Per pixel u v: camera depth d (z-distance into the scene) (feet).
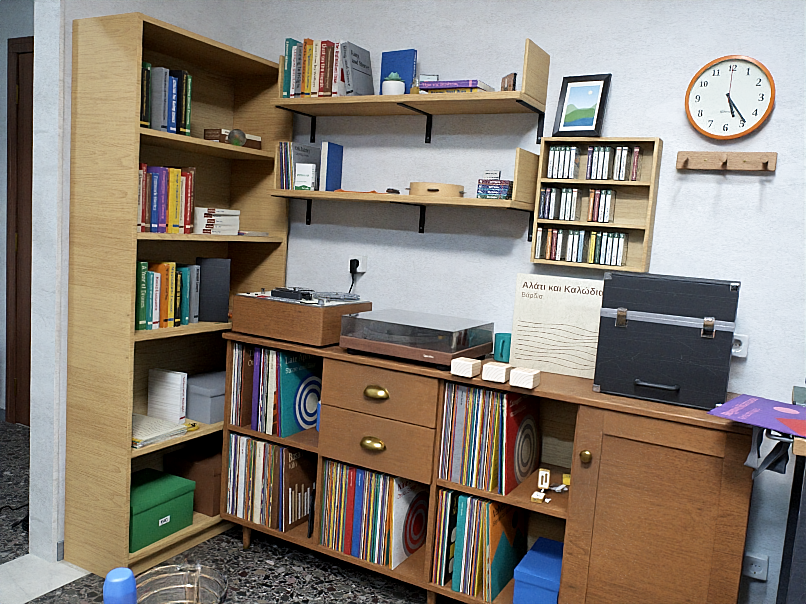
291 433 8.521
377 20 8.947
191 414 9.125
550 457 8.119
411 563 7.925
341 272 9.467
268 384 8.444
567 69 7.821
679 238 7.369
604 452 6.453
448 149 8.586
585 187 7.790
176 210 8.189
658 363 6.424
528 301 7.547
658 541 6.270
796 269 6.868
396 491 7.706
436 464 7.353
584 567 6.589
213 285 8.867
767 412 5.536
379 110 8.602
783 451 5.324
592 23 7.657
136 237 7.471
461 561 7.325
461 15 8.389
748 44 6.942
